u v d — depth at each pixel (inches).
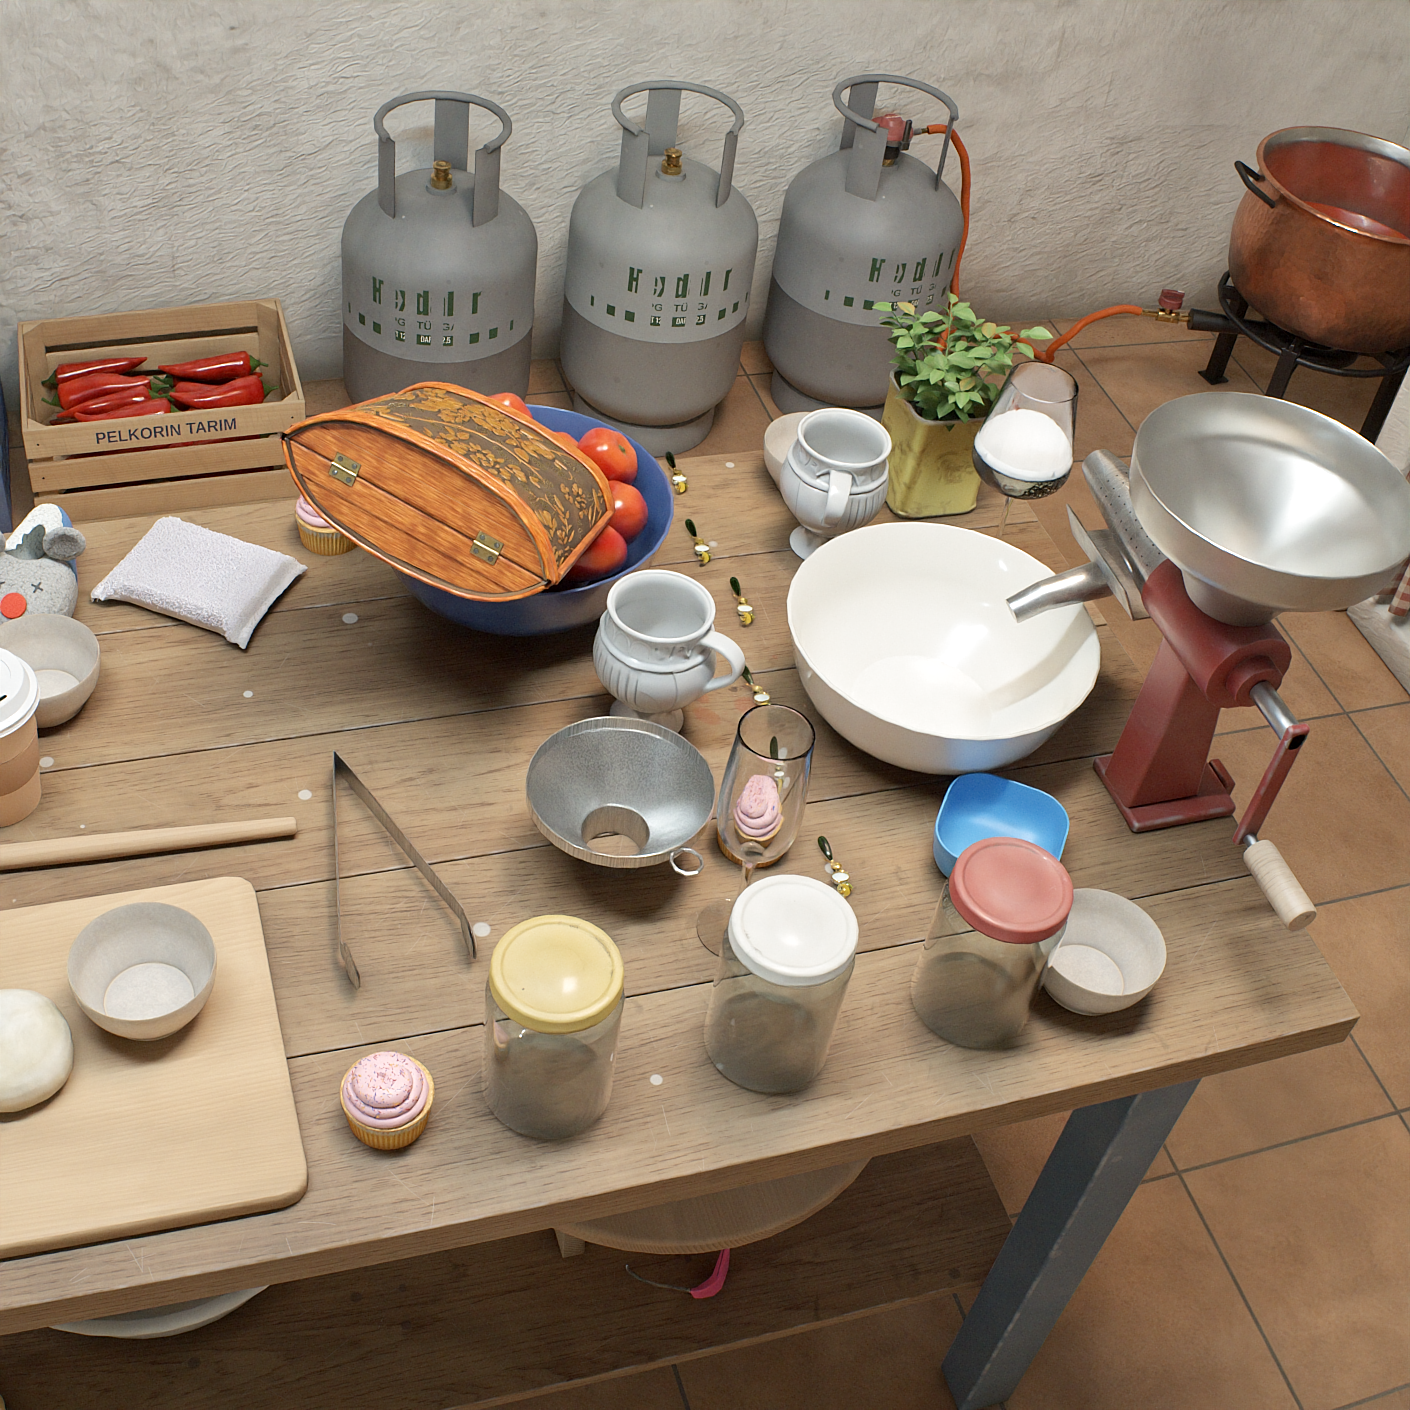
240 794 53.91
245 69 102.16
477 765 55.82
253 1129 45.12
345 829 53.40
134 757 54.49
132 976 47.82
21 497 107.74
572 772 53.31
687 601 56.00
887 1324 75.57
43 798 52.92
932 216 110.21
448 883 52.38
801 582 58.15
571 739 53.41
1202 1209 81.14
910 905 53.67
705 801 52.35
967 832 55.72
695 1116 47.65
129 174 104.60
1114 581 54.44
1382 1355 76.47
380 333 104.59
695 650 54.42
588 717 57.82
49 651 56.34
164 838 51.57
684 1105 47.86
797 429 61.83
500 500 49.89
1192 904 54.86
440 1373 63.62
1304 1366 75.80
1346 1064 87.91
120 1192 43.38
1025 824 55.85
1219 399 51.07
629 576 55.33
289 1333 64.02
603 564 56.81
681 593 55.89
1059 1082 49.63
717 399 114.75
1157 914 54.43
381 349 105.33
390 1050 48.08
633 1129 47.16
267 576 59.43
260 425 105.35
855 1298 67.55
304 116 105.50
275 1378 62.72
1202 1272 78.77
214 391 108.55
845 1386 73.33
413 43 104.26
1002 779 55.38
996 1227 70.36
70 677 56.37
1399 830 100.10
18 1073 43.79
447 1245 45.37
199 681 57.08
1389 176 119.09
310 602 60.25
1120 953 52.58
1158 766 55.59
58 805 52.79
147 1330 58.34
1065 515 117.53
